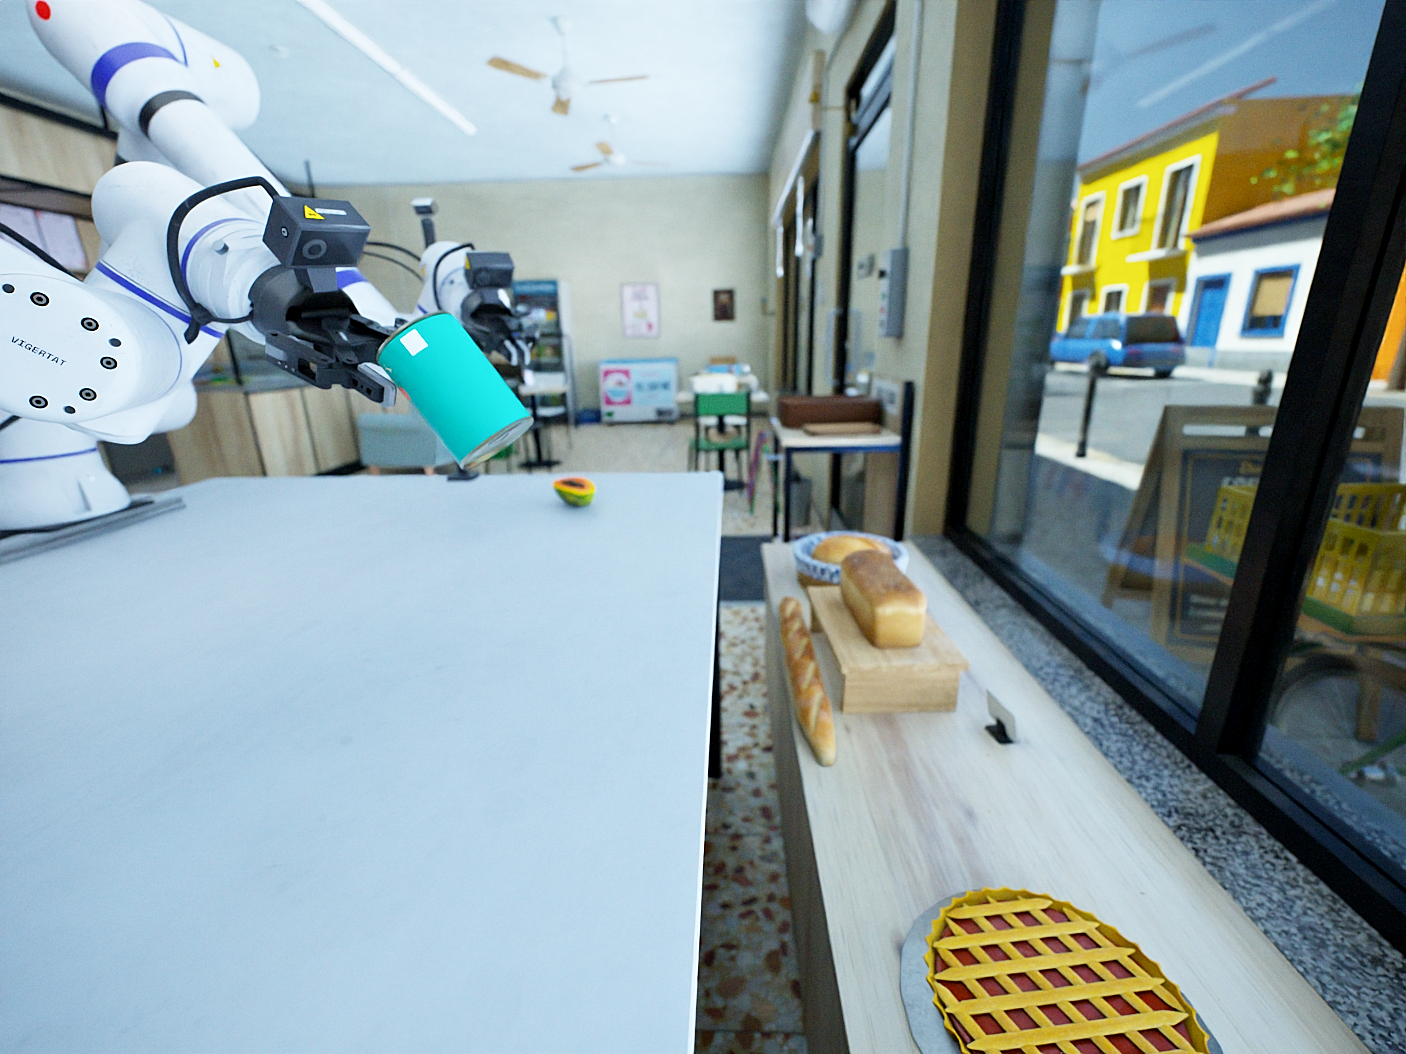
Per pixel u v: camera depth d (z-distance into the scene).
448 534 1.074
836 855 0.786
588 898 0.371
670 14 4.132
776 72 5.080
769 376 8.562
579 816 0.434
